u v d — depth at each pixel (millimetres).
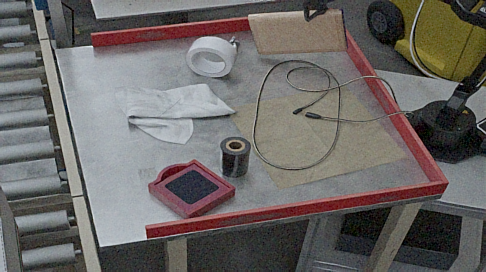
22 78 1851
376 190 1475
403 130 1625
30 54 1789
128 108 1644
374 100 1724
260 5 3121
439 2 2603
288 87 1745
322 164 1576
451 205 1659
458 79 2634
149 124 1622
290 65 1801
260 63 1803
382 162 1587
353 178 1553
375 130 1654
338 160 1584
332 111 1692
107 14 1853
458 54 2577
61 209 1583
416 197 1520
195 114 1648
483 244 2292
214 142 1612
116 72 1761
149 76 1755
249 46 1847
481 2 2371
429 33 2725
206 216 1414
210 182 1494
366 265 1899
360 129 1653
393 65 2878
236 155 1472
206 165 1564
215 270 2190
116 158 1569
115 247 1424
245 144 1492
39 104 1845
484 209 1645
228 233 2286
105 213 1466
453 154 1742
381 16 2882
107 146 1592
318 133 1640
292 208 1444
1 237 1177
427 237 2004
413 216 1636
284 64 1803
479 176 1708
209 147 1601
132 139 1609
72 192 1498
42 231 1450
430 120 1719
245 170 1537
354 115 1684
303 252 1992
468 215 1681
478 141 1739
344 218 2040
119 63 1784
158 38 1844
